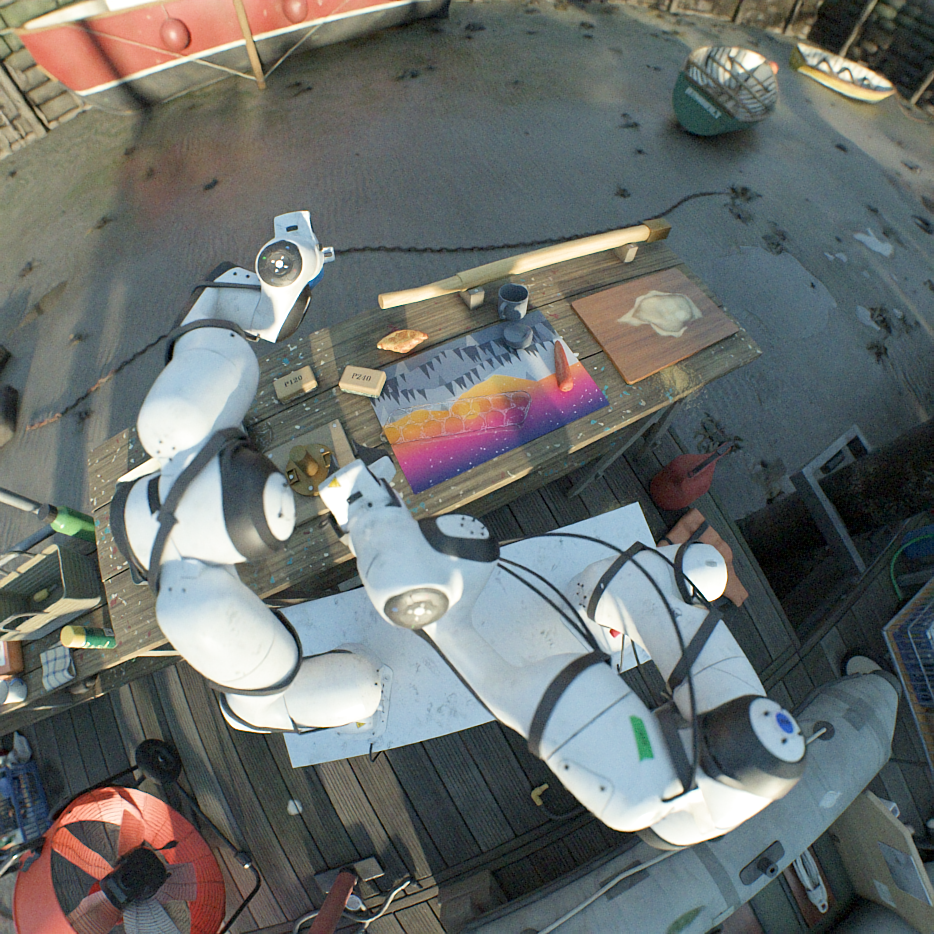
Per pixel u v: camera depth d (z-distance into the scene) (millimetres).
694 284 1146
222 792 1275
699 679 418
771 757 250
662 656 484
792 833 721
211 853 1079
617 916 700
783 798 783
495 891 1095
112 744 1301
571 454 1519
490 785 1329
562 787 1321
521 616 911
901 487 1400
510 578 943
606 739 303
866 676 990
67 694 1229
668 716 315
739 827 773
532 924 748
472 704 840
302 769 1334
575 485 1649
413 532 469
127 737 1321
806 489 1853
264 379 1014
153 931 720
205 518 343
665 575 562
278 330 601
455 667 481
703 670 421
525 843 1238
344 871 1146
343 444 925
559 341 1027
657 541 1673
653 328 1066
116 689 1395
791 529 2205
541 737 334
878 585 1565
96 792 904
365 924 1079
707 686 406
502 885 1183
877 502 1554
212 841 1163
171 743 1332
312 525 876
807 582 2419
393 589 409
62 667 945
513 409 975
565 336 1063
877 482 1536
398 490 906
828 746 831
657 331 1063
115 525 344
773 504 2479
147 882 772
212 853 1079
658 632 500
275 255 514
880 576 1581
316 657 553
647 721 318
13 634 856
